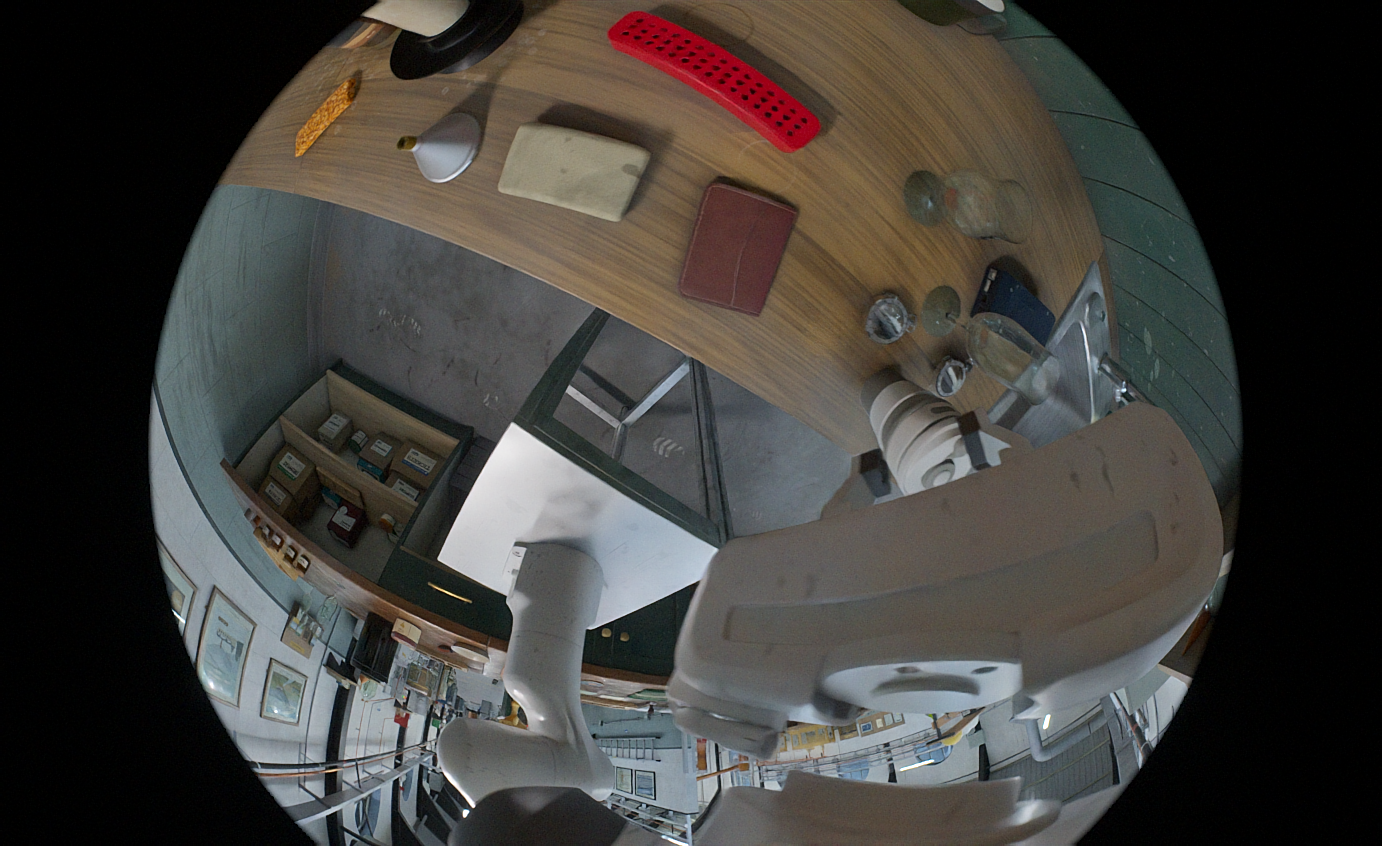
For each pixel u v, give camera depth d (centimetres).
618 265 24.8
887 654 5.4
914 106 14.1
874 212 21.8
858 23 8.7
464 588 89.8
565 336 117.9
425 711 300.7
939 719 190.2
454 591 86.7
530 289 104.7
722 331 29.1
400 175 15.1
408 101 9.8
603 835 6.6
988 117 12.0
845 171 19.6
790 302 27.5
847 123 16.7
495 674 107.6
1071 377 38.2
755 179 20.6
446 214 19.2
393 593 69.4
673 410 141.8
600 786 27.3
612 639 109.5
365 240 74.4
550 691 32.2
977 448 10.6
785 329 29.1
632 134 17.8
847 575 9.4
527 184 17.9
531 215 21.1
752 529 196.3
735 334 29.3
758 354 30.6
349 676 145.3
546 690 32.0
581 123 16.6
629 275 25.4
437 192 17.6
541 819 6.2
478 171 17.5
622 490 41.4
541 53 11.1
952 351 30.2
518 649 35.2
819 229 23.2
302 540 52.5
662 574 53.6
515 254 23.0
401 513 101.2
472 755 19.0
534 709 31.7
